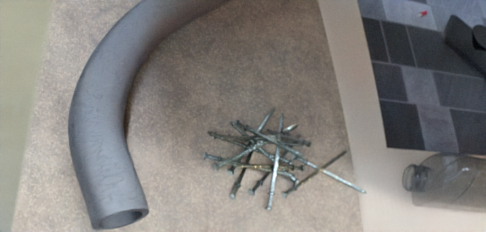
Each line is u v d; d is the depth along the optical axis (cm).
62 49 62.4
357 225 54.5
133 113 59.2
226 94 61.6
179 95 60.9
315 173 56.5
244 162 57.4
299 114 61.2
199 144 58.0
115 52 57.2
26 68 16.7
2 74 17.1
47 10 14.6
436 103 64.0
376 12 70.8
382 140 60.4
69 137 54.1
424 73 66.3
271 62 64.6
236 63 63.9
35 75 17.0
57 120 57.8
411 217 55.4
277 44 66.1
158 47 63.9
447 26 70.9
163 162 56.6
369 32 68.8
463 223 55.4
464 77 66.8
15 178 22.8
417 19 71.3
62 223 52.2
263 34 66.6
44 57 61.6
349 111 62.1
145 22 59.7
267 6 69.0
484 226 55.4
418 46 68.6
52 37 63.1
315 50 66.3
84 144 52.1
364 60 66.4
